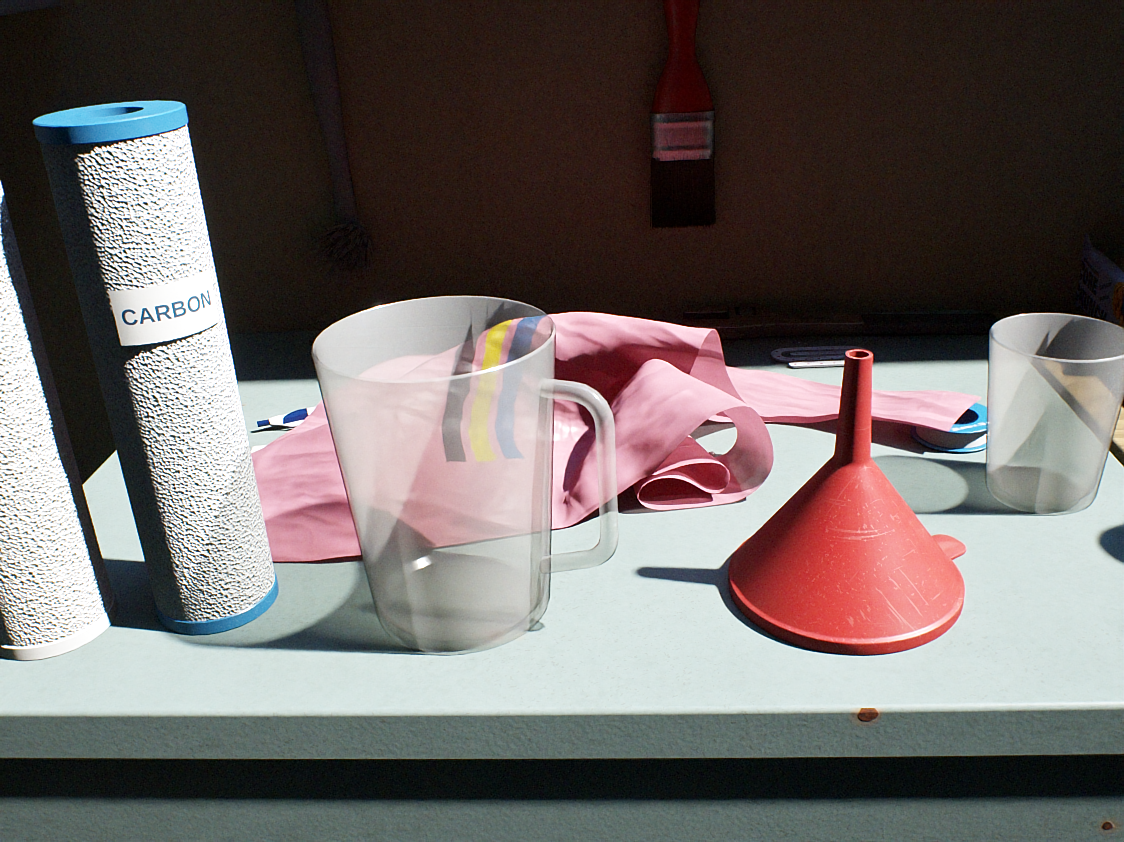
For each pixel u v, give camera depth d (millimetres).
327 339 899
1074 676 467
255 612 540
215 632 531
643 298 925
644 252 908
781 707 461
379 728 476
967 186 870
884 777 478
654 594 543
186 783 502
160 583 525
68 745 491
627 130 866
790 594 503
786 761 477
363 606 547
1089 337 827
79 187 439
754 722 463
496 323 942
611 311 932
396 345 889
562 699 473
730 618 521
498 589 555
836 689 469
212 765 496
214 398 494
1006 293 906
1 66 870
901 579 494
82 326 965
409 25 841
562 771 486
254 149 889
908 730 461
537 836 504
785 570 508
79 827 519
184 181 459
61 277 946
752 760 478
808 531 506
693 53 817
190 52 858
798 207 885
